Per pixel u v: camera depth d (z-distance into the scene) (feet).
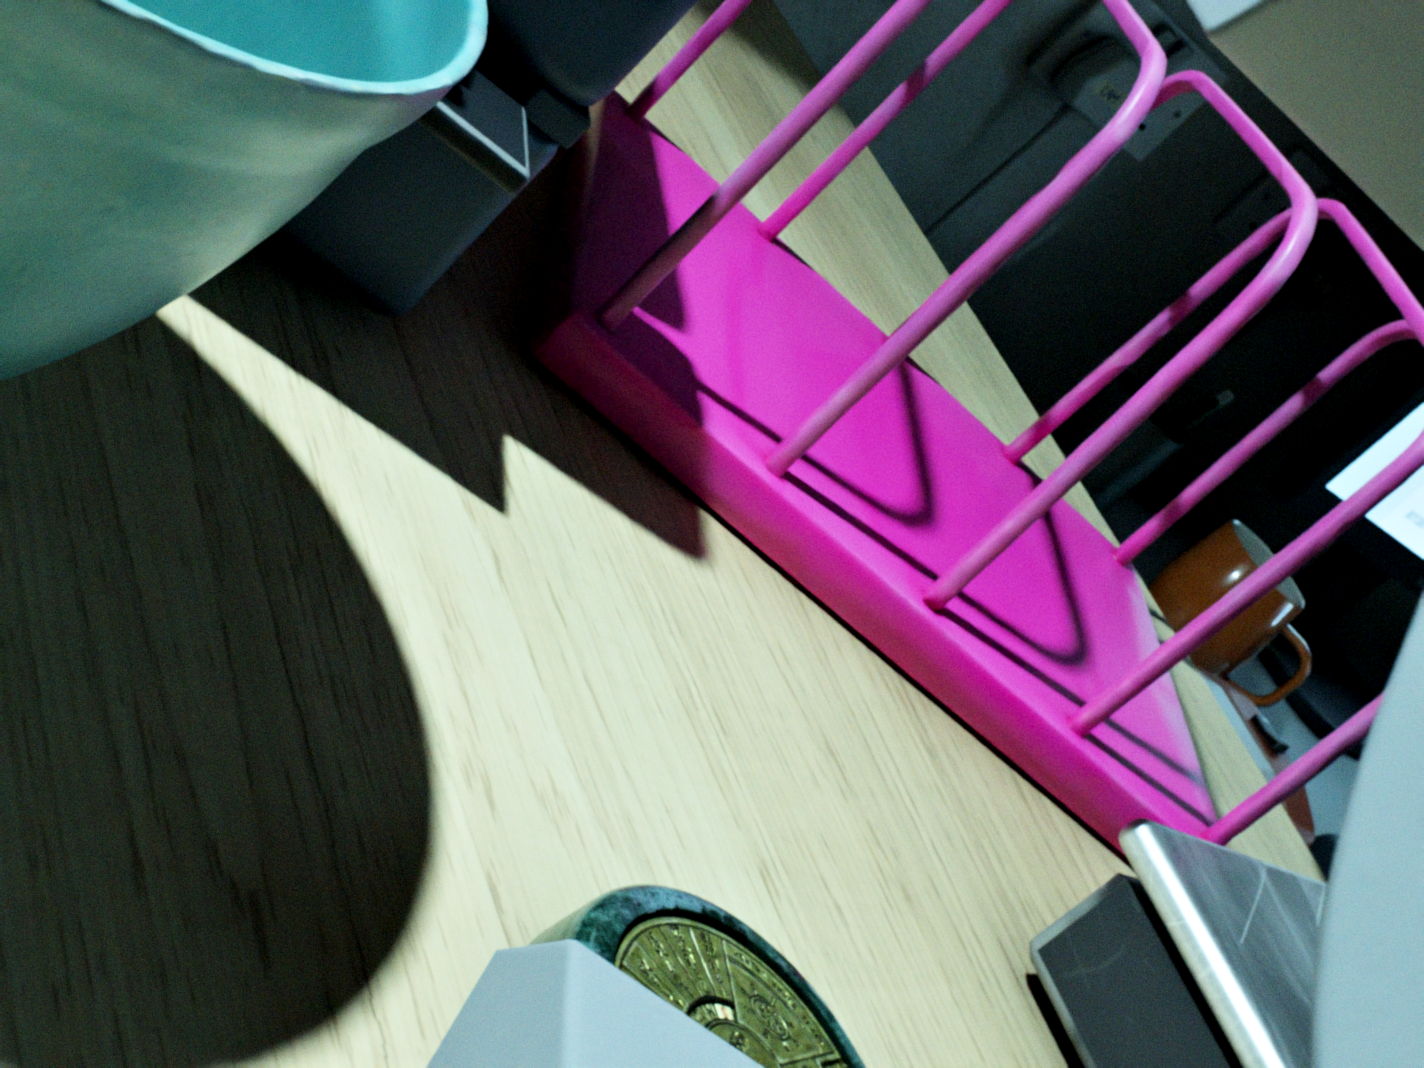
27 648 0.935
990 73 4.218
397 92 0.746
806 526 1.656
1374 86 0.307
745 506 1.648
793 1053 1.081
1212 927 1.382
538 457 1.489
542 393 1.573
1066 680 1.851
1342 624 6.261
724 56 2.807
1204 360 1.626
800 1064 1.079
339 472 1.261
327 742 1.061
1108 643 2.031
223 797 0.968
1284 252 1.604
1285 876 1.588
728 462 1.629
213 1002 0.868
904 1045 1.292
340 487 1.250
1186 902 1.390
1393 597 6.579
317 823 1.008
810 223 2.530
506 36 1.306
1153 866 1.412
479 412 1.467
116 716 0.950
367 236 1.370
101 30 0.625
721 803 1.335
